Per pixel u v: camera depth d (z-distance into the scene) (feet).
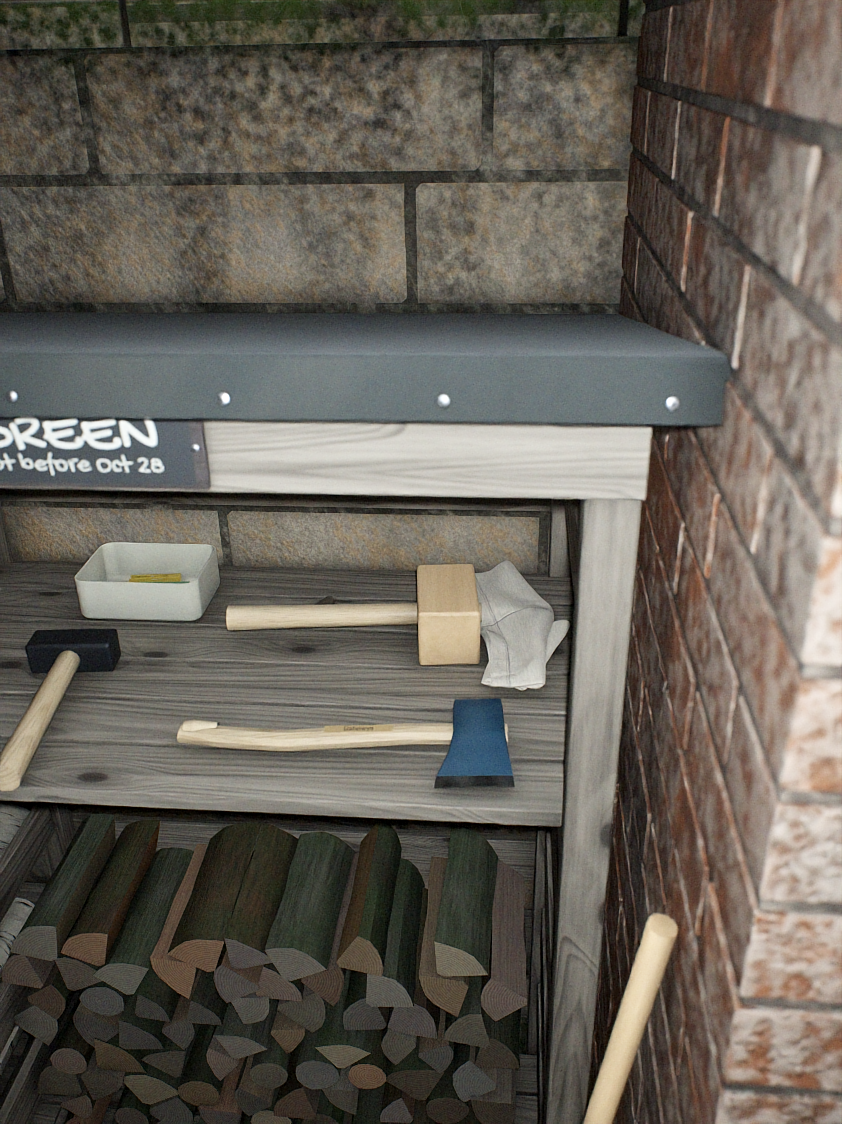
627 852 3.630
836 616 1.487
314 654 4.172
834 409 1.407
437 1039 5.196
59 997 5.210
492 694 3.890
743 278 1.992
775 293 1.751
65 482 2.617
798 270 1.619
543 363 2.146
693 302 2.539
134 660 4.188
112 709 3.848
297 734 3.571
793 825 1.672
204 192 4.295
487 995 4.906
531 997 6.086
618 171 4.119
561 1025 3.522
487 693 3.897
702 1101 2.165
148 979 5.248
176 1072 5.472
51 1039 5.420
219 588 4.701
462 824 5.773
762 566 1.777
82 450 2.570
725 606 2.081
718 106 2.324
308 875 5.298
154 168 4.270
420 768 3.499
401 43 3.975
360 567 5.057
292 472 2.573
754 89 1.931
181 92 4.117
